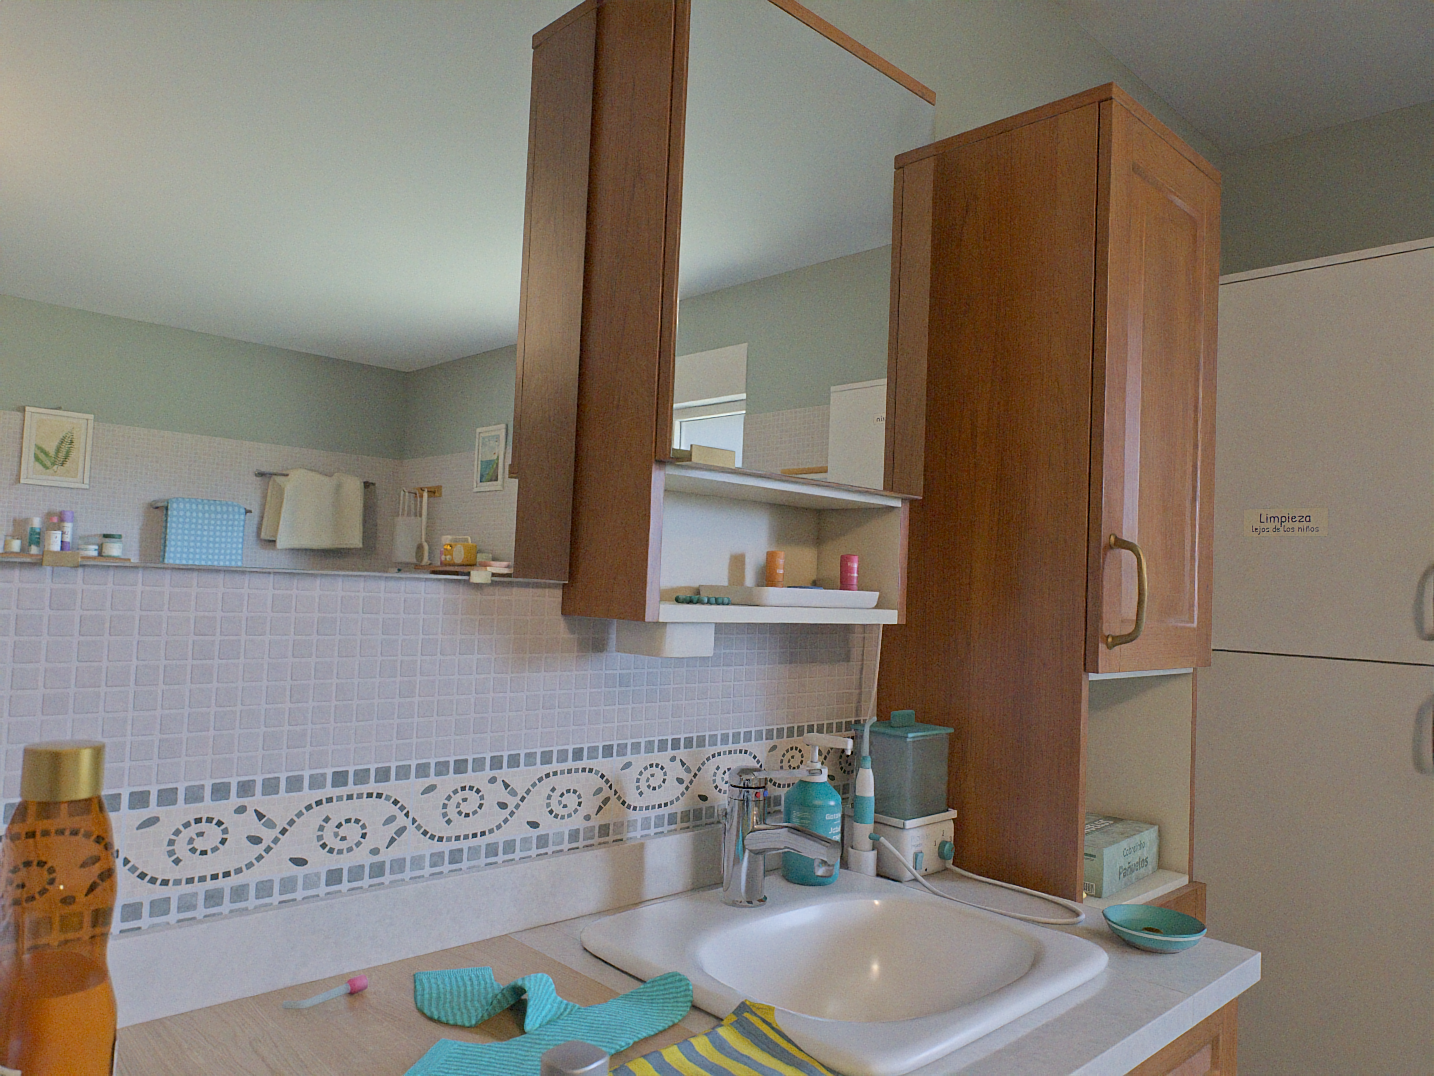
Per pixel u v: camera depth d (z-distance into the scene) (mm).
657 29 1040
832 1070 758
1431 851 1766
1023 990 898
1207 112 2290
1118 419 1292
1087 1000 927
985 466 1384
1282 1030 1916
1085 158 1305
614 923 1028
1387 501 1846
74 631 782
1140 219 1348
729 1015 824
